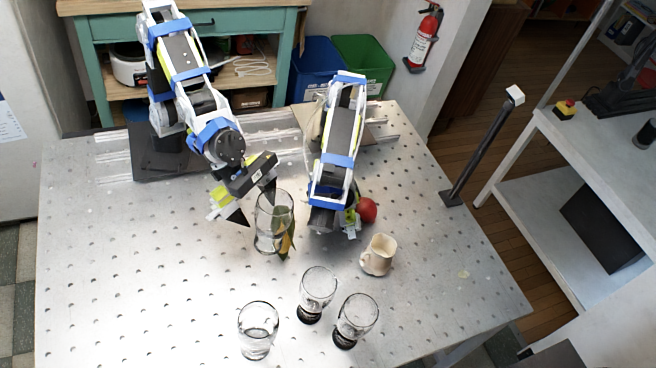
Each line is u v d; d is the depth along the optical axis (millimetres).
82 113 1949
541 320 1898
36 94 1265
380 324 987
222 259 1025
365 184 1268
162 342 871
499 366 1720
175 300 937
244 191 813
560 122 1732
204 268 1001
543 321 1897
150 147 1167
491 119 2856
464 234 1210
